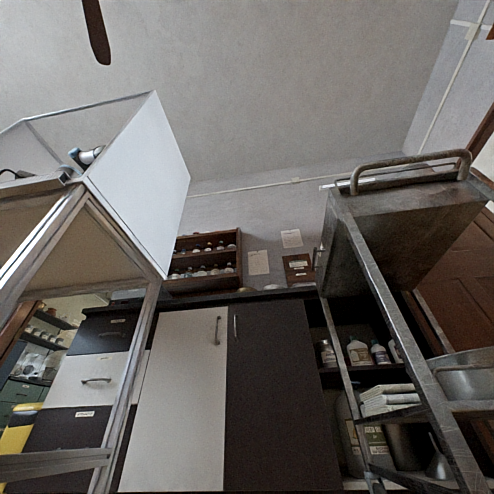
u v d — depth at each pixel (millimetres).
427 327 1336
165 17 1856
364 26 1929
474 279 1491
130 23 1877
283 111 2419
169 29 1911
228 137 2613
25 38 1930
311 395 902
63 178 705
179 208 1471
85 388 1054
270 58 2076
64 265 1048
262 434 848
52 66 2078
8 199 739
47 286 1184
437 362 441
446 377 433
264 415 884
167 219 1271
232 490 766
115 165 872
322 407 872
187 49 2012
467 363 410
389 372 1005
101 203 781
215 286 1841
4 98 2260
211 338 1113
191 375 1019
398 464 939
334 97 2331
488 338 1264
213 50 2022
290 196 2555
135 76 2152
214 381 988
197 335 1134
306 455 793
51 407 1023
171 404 957
